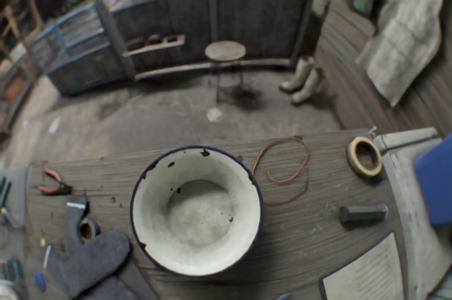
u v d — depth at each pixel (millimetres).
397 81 696
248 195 251
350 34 1037
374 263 220
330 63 1418
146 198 245
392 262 212
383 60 739
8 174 255
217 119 1440
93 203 271
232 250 213
